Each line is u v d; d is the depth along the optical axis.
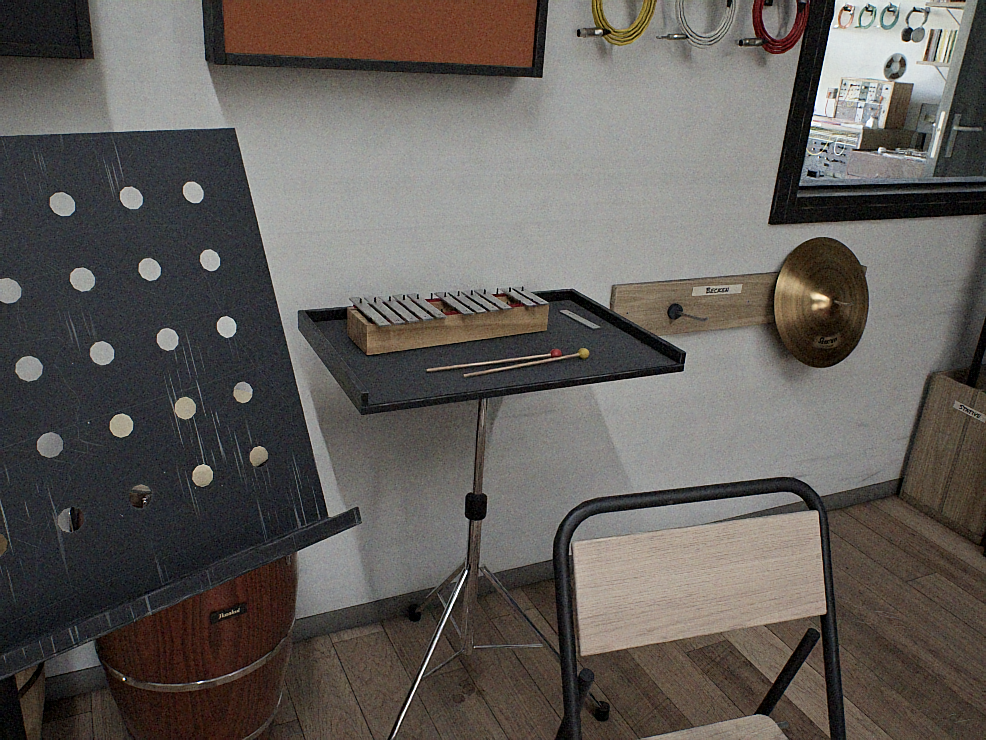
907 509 2.782
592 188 1.913
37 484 0.583
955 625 2.228
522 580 2.259
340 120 1.615
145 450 0.635
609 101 1.851
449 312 1.497
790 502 2.646
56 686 1.784
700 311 2.158
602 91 1.834
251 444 0.694
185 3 1.432
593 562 1.108
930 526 2.690
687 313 2.142
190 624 1.358
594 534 2.322
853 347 2.353
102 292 0.621
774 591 1.188
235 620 1.395
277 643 1.509
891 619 2.235
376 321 1.415
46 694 1.781
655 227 2.030
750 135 2.052
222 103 1.514
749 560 1.178
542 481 2.170
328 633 2.046
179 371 0.656
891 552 2.535
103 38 1.399
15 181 0.586
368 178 1.680
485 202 1.810
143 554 0.629
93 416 0.611
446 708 1.846
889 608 2.279
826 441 2.612
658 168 1.971
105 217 0.626
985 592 2.375
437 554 2.109
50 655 0.536
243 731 1.534
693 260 2.118
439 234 1.791
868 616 2.240
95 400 0.613
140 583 0.626
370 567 2.034
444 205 1.772
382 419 1.897
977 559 2.530
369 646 2.012
